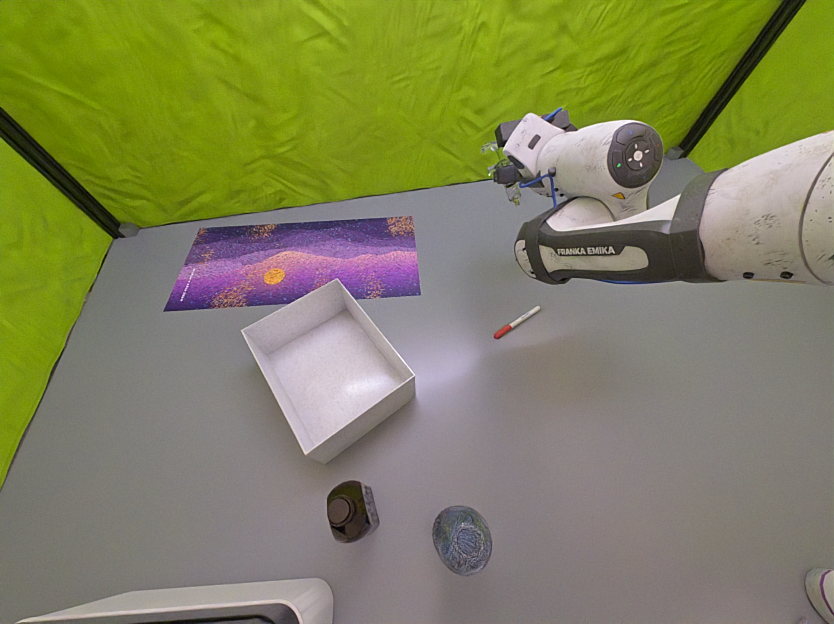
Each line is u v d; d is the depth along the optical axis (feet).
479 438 1.815
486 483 1.689
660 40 2.421
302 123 2.404
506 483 1.688
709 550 1.520
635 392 1.951
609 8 2.189
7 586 1.482
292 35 1.967
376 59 2.160
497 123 2.723
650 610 1.406
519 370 2.042
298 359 2.101
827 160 0.642
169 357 2.128
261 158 2.566
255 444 1.815
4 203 1.981
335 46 2.066
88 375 2.065
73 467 1.761
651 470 1.713
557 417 1.874
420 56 2.206
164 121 2.212
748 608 1.405
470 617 1.401
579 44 2.343
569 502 1.636
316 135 2.487
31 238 2.101
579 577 1.471
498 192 3.056
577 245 1.162
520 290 2.398
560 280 1.526
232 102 2.206
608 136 1.156
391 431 1.844
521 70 2.403
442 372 2.041
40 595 1.463
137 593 1.388
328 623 1.326
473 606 1.421
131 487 1.703
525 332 2.196
